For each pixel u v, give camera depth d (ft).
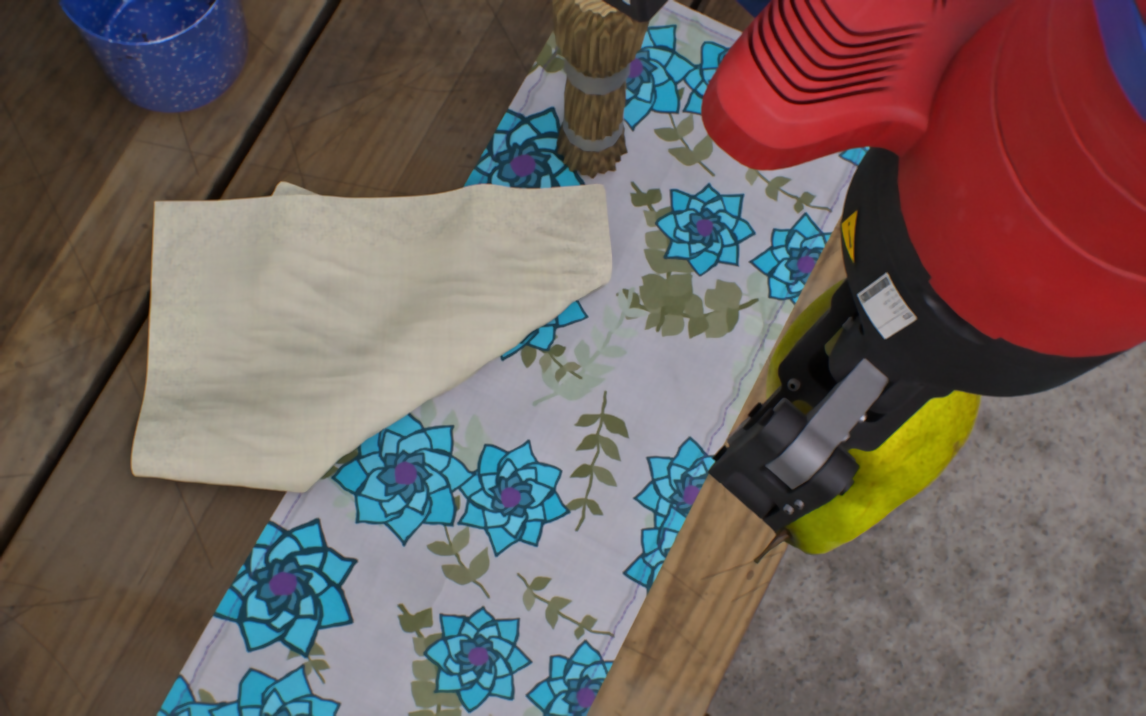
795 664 5.456
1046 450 5.642
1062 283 1.215
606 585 2.938
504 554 2.950
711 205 3.116
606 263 3.063
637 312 3.063
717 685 2.903
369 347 2.992
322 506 2.968
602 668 2.903
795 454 1.492
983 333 1.333
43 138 3.138
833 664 5.457
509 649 2.909
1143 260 1.149
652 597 2.937
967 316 1.326
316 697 2.885
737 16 3.215
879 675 5.450
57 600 2.925
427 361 2.977
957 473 5.619
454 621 2.920
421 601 2.927
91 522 2.959
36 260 3.079
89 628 2.913
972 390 1.450
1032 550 5.557
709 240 3.099
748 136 1.283
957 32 1.308
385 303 3.044
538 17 3.210
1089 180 1.108
